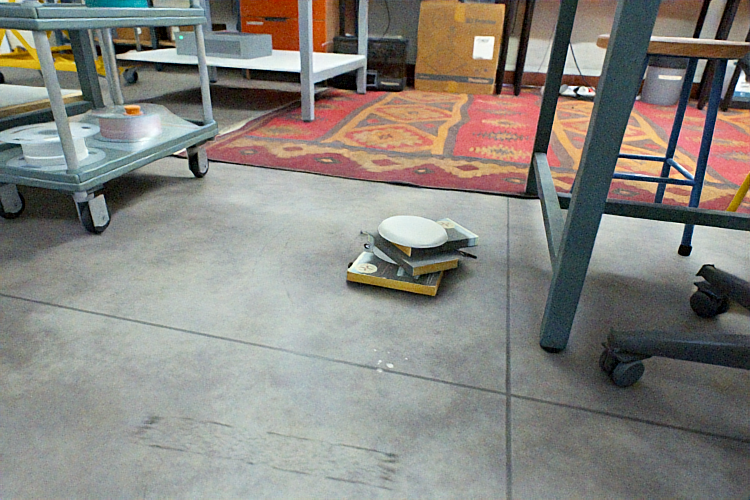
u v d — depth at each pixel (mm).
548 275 1021
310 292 926
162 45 3621
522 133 2189
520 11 3435
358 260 997
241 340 787
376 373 728
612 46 581
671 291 981
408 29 3666
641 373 715
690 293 976
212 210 1269
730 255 1142
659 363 774
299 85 3268
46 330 792
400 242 958
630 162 1818
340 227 1203
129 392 675
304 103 2180
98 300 875
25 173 1010
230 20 3966
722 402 700
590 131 637
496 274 1017
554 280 742
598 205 664
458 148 1897
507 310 896
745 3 3110
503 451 608
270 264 1019
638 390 716
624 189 1536
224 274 975
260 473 566
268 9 3150
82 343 766
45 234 1107
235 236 1134
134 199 1318
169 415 640
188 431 618
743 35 3185
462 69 3123
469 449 609
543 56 3524
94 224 1088
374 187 1478
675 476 584
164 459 579
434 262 944
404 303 904
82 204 1088
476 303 913
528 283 988
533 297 940
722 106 2917
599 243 1175
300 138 1955
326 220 1238
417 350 781
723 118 2717
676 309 920
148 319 829
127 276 954
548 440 626
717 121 2632
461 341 807
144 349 758
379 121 2305
